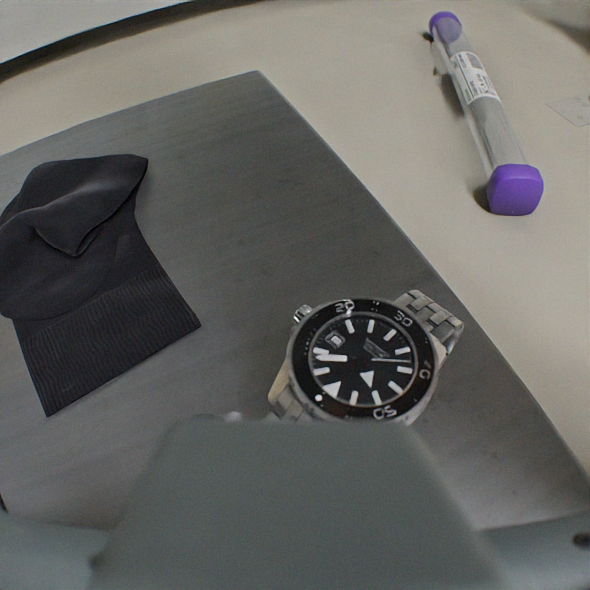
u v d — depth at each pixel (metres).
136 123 0.321
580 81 0.469
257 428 0.057
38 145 0.315
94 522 0.165
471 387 0.194
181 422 0.058
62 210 0.231
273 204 0.264
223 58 0.500
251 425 0.058
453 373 0.199
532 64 0.488
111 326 0.217
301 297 0.226
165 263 0.241
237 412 0.192
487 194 0.338
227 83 0.347
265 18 0.567
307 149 0.292
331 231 0.250
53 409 0.192
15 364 0.208
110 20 0.510
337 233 0.249
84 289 0.227
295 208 0.261
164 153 0.297
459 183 0.362
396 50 0.500
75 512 0.167
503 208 0.333
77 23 0.493
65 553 0.060
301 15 0.568
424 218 0.340
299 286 0.229
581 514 0.069
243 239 0.249
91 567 0.058
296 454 0.051
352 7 0.583
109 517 0.167
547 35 0.545
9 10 0.438
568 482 0.166
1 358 0.210
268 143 0.298
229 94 0.336
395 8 0.581
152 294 0.227
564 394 0.253
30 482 0.174
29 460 0.180
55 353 0.209
